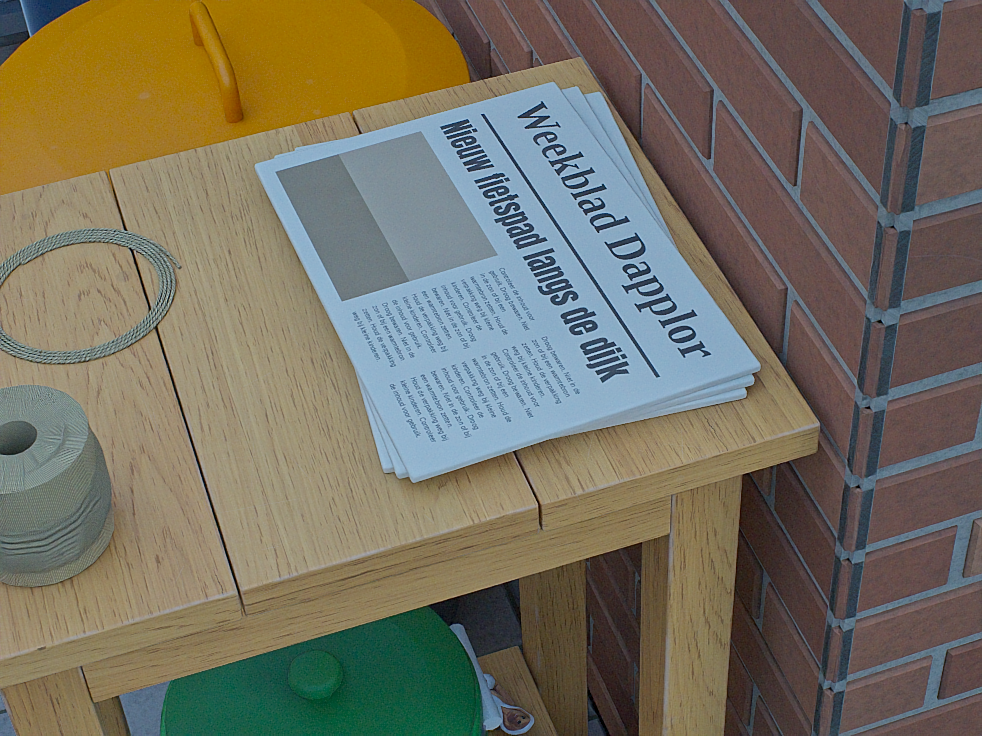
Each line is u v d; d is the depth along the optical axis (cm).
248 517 100.7
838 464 106.4
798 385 108.9
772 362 107.2
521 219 114.3
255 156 122.7
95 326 111.8
